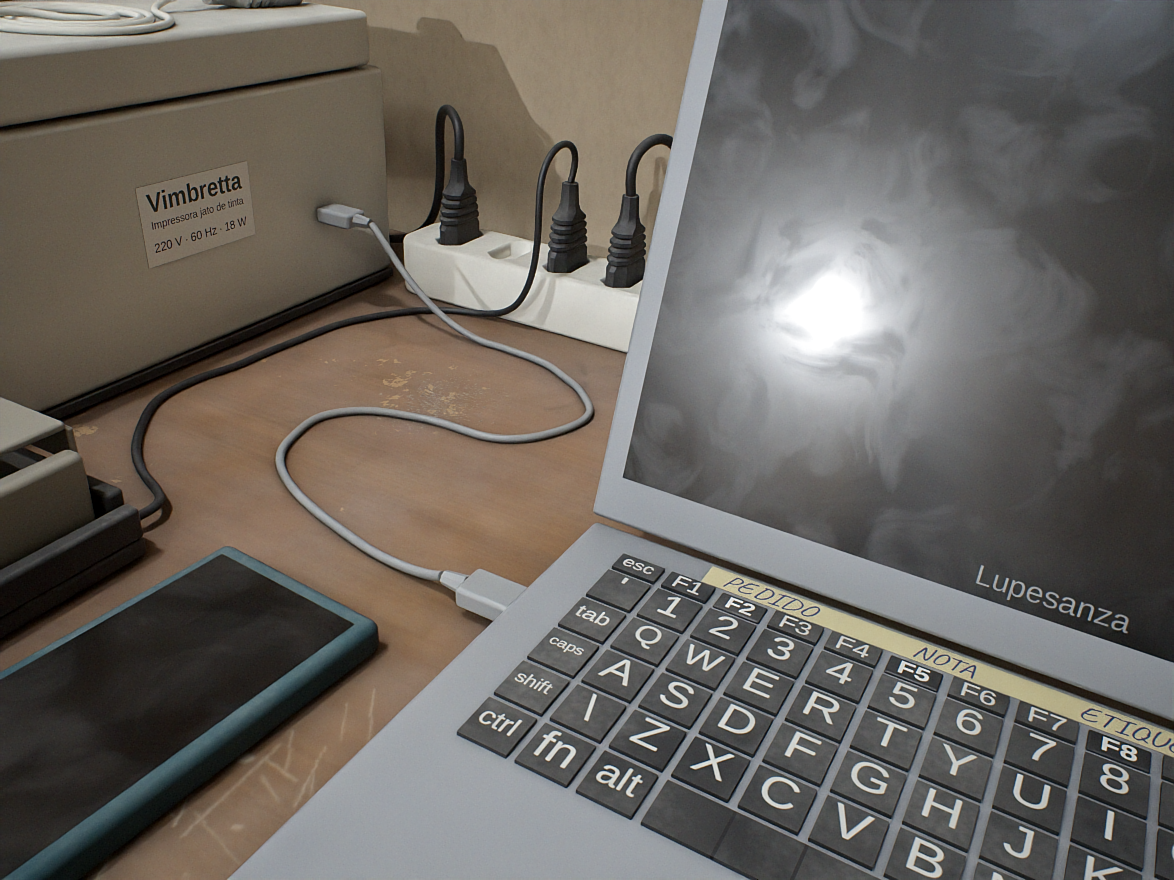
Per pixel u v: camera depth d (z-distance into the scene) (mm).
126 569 393
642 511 392
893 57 334
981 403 333
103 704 313
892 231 339
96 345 493
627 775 291
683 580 372
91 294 483
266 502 438
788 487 365
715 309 370
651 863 268
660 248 377
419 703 313
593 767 293
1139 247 309
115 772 291
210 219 531
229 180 535
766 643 344
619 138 662
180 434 485
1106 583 322
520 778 290
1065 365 321
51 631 361
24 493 355
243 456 470
